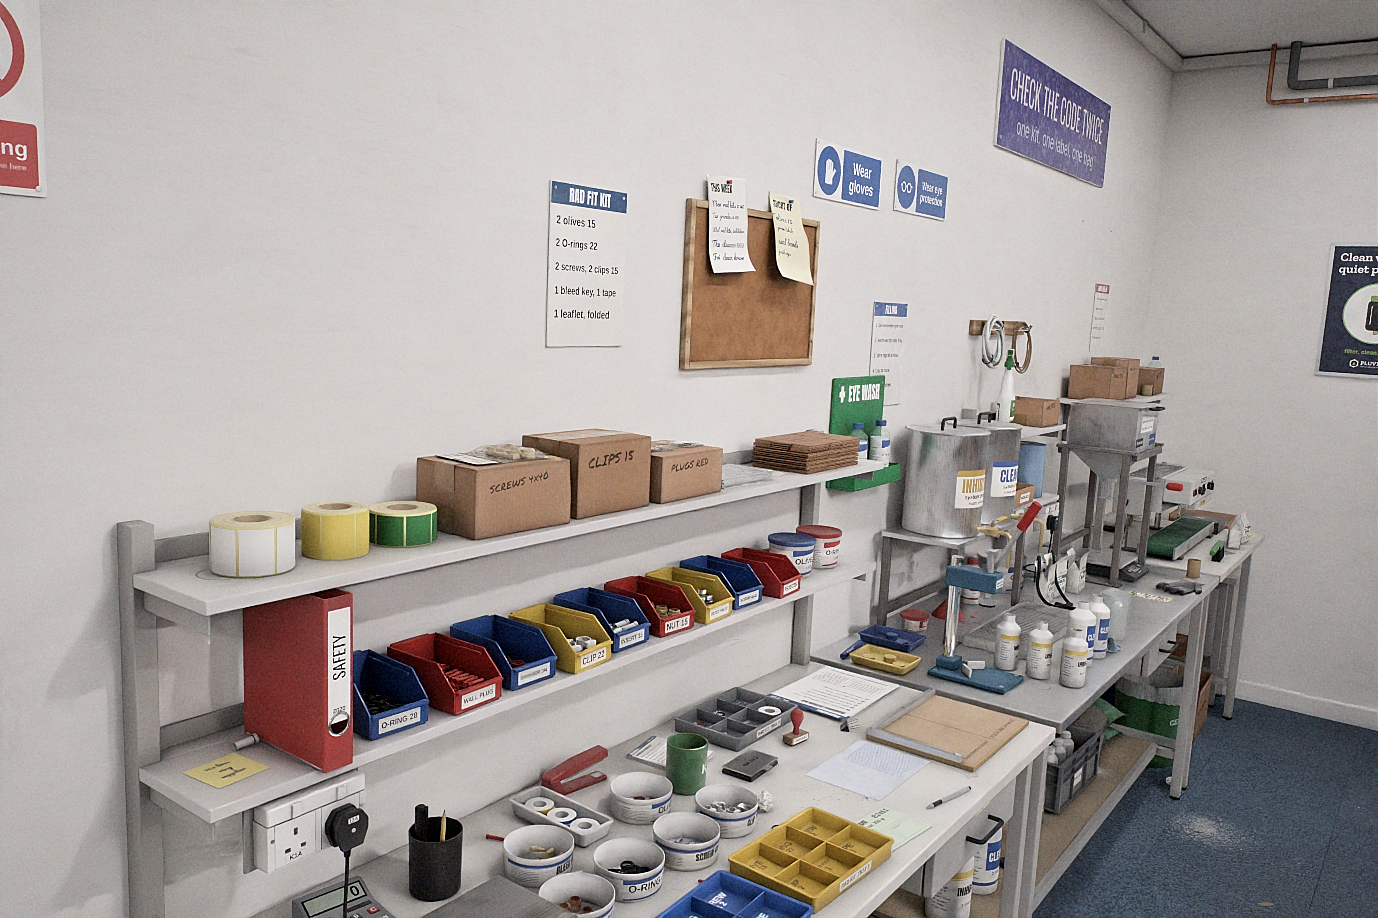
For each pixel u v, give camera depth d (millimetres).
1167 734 4387
